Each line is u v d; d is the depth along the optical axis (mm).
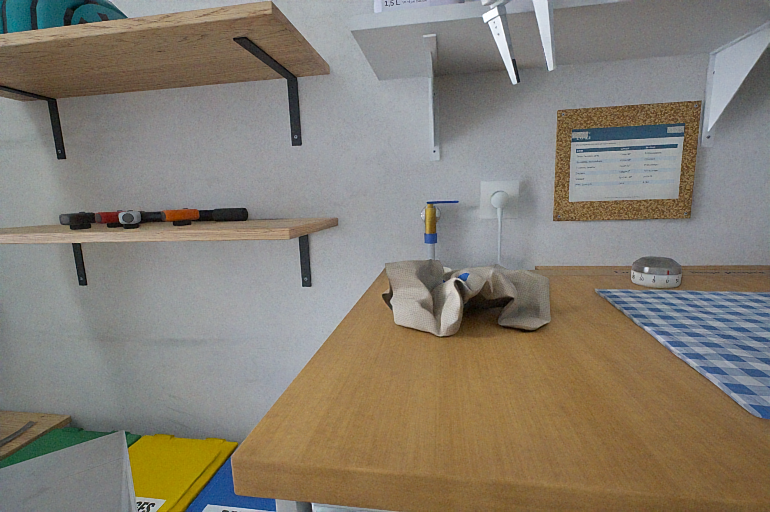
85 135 932
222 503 737
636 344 387
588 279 674
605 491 202
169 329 988
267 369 961
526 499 210
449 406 285
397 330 451
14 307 1056
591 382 313
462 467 221
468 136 792
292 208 879
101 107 913
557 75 747
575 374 328
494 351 381
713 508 195
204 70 763
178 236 626
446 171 811
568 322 458
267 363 959
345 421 270
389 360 369
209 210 853
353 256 875
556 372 333
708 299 518
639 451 229
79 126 930
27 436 976
